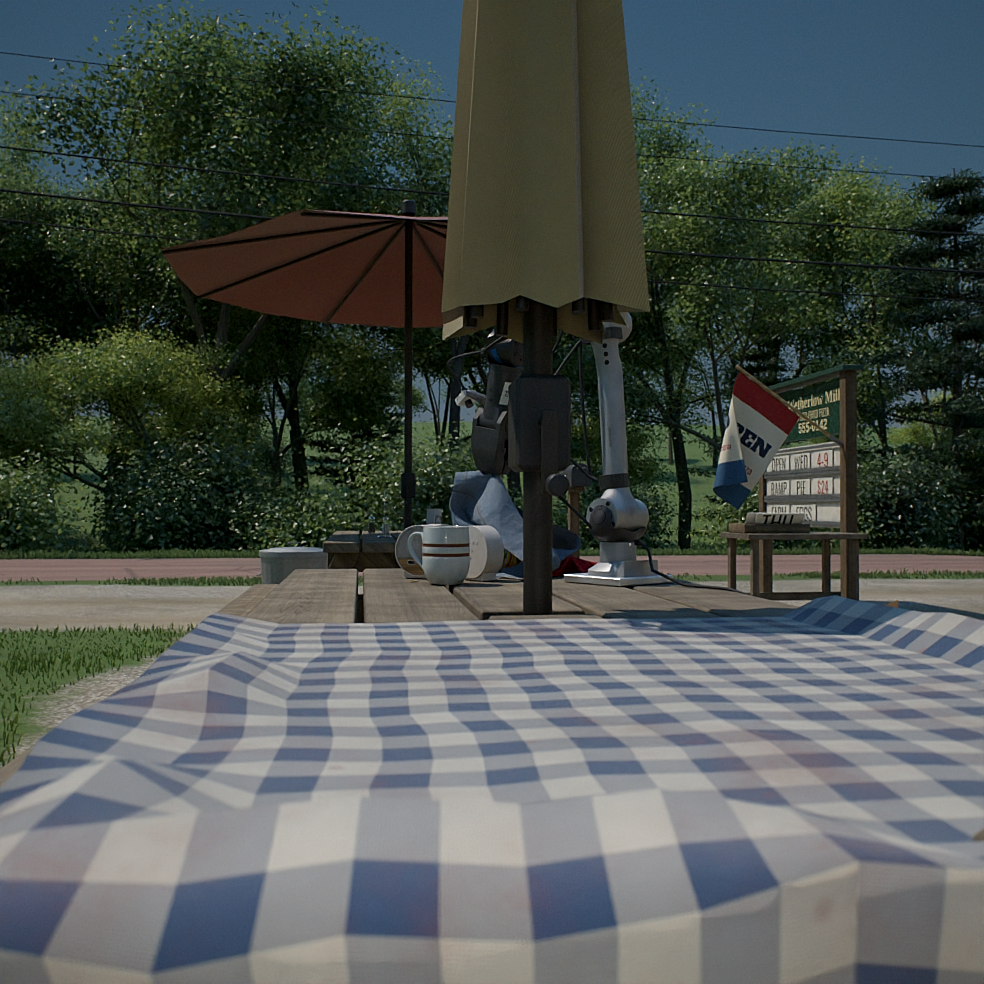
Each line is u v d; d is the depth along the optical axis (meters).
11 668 5.022
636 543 1.677
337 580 1.740
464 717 0.601
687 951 0.296
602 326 1.338
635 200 1.136
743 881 0.308
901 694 0.677
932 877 0.309
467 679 0.734
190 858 0.310
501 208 1.132
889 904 0.309
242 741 0.539
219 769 0.467
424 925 0.286
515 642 0.936
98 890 0.293
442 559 1.612
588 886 0.306
